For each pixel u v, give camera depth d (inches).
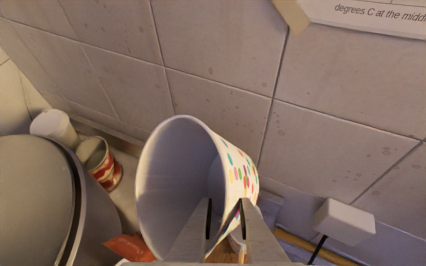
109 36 14.75
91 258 14.06
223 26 10.91
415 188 13.07
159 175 7.75
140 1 11.88
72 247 12.53
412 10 7.67
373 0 7.85
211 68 13.07
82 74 19.52
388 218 15.94
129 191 23.09
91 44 16.12
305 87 11.36
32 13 16.45
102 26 14.37
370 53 9.10
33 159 14.77
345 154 13.42
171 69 14.57
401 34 8.23
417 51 8.48
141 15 12.49
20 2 16.14
